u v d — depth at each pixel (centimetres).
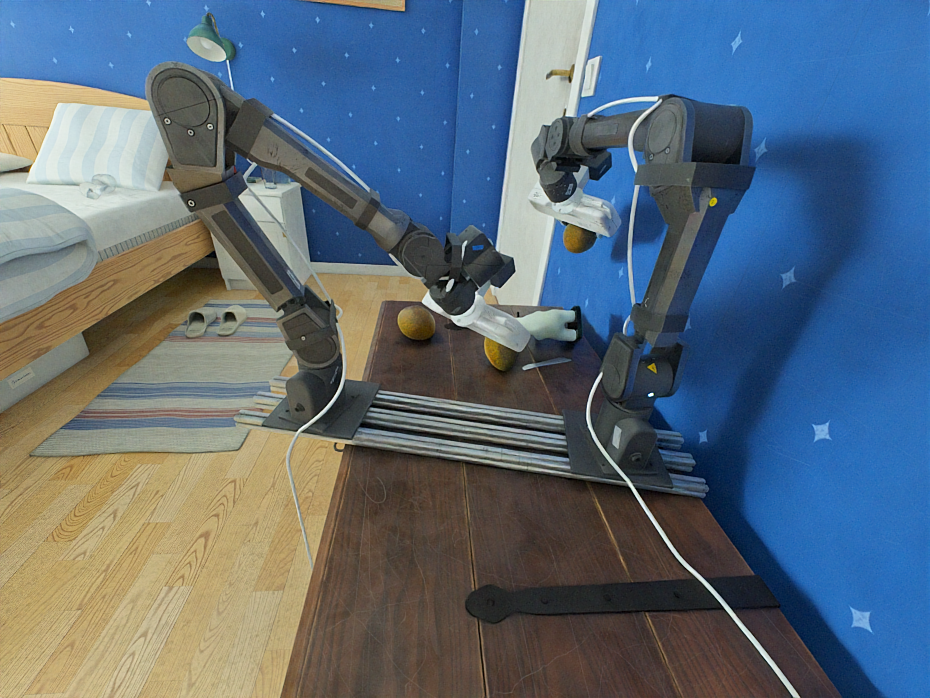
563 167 66.0
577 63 112.8
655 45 76.1
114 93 196.2
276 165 41.2
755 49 52.6
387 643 36.1
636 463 52.4
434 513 48.4
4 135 202.2
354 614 38.0
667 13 72.4
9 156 198.5
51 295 118.4
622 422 51.7
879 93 37.9
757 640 38.5
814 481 43.4
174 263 182.5
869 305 38.4
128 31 188.2
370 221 46.9
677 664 36.3
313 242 248.3
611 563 44.5
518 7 185.6
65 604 80.5
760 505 50.3
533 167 162.8
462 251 52.6
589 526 48.5
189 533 95.9
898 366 35.9
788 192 47.4
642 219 79.5
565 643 37.2
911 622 34.4
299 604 84.0
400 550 44.0
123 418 127.5
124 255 151.9
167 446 117.7
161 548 92.2
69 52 190.6
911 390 34.9
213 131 36.7
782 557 47.0
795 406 45.9
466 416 64.0
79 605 80.5
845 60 41.1
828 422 42.1
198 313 189.5
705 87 62.0
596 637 37.8
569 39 123.9
